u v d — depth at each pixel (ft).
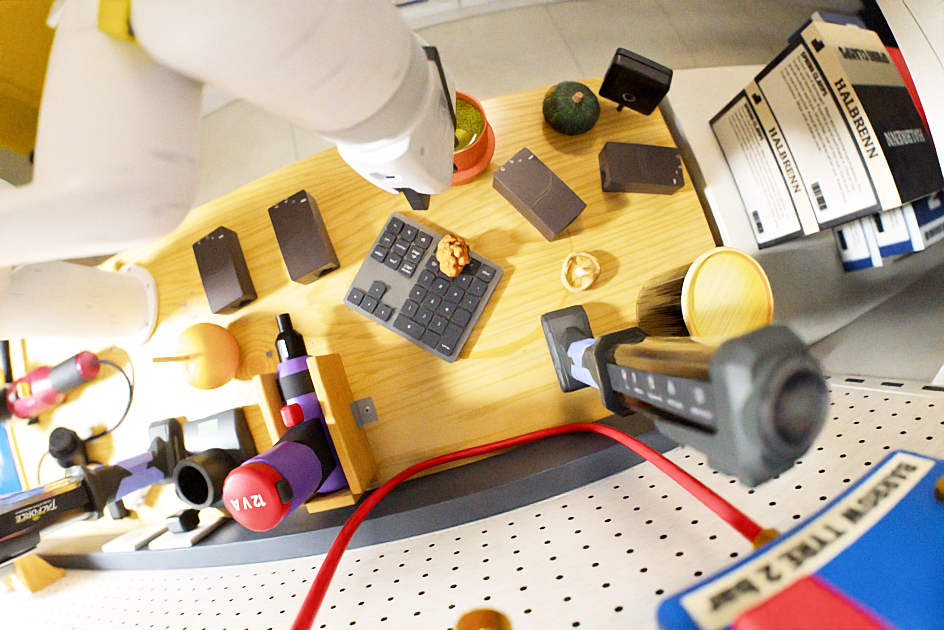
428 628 0.666
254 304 1.485
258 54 0.297
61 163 0.259
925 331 0.958
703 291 1.082
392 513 1.144
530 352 1.492
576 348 1.198
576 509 1.022
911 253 1.546
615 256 1.511
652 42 4.650
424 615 0.715
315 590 0.577
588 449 1.201
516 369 1.488
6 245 0.227
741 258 1.088
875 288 1.529
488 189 1.516
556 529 0.948
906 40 0.443
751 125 1.284
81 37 0.234
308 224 1.381
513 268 1.504
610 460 1.153
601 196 1.521
